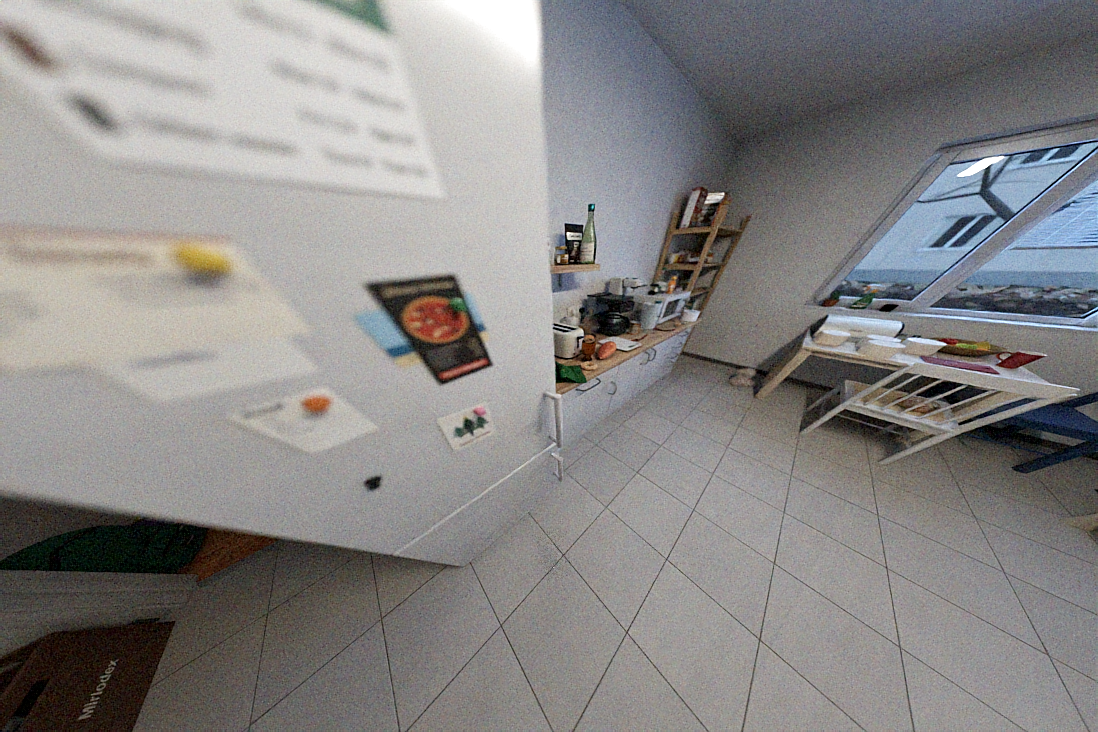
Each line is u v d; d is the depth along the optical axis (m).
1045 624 0.754
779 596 0.829
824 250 1.632
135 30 0.117
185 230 0.154
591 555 0.956
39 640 0.597
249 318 0.193
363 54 0.162
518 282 0.354
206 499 0.241
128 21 0.115
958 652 0.706
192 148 0.141
